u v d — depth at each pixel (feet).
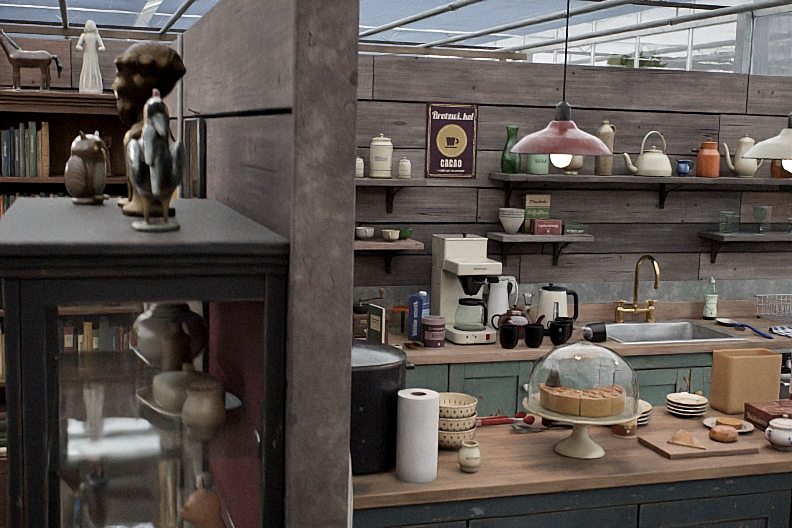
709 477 9.316
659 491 9.228
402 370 8.907
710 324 17.000
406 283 15.984
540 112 16.283
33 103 13.104
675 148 17.097
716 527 9.508
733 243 17.677
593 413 9.210
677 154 17.129
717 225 17.534
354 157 4.586
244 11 5.936
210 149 7.566
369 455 8.730
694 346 15.298
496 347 14.652
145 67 5.464
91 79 13.616
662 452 9.596
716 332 16.413
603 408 9.221
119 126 14.352
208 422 5.022
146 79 5.522
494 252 16.364
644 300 17.265
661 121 16.953
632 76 16.686
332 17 4.475
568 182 16.587
